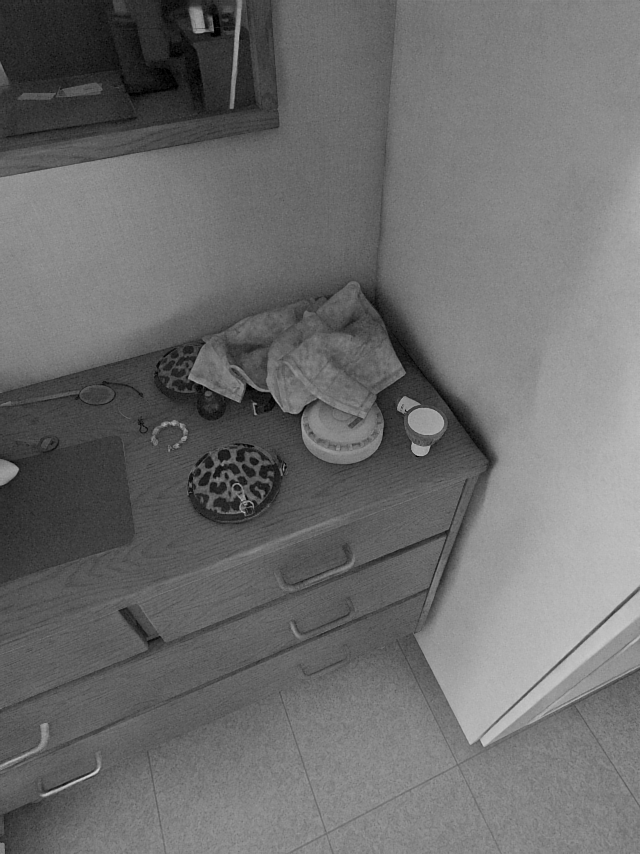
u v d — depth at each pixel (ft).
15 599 1.842
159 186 2.140
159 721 2.932
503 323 1.976
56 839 3.510
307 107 2.144
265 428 2.314
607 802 3.612
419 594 3.133
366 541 2.307
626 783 3.679
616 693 4.038
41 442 2.258
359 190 2.501
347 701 4.018
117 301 2.425
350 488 2.117
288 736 3.875
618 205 1.376
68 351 2.510
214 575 1.997
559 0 1.356
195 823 3.558
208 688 2.860
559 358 1.753
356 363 2.392
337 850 3.463
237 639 2.529
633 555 1.709
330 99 2.157
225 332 2.667
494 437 2.274
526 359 1.914
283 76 2.030
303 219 2.495
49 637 1.855
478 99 1.741
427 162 2.120
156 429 2.286
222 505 1.996
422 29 1.899
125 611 2.032
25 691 2.071
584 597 2.021
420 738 3.860
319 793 3.657
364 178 2.467
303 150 2.263
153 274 2.400
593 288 1.534
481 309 2.080
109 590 1.860
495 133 1.715
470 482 2.298
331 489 2.114
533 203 1.652
